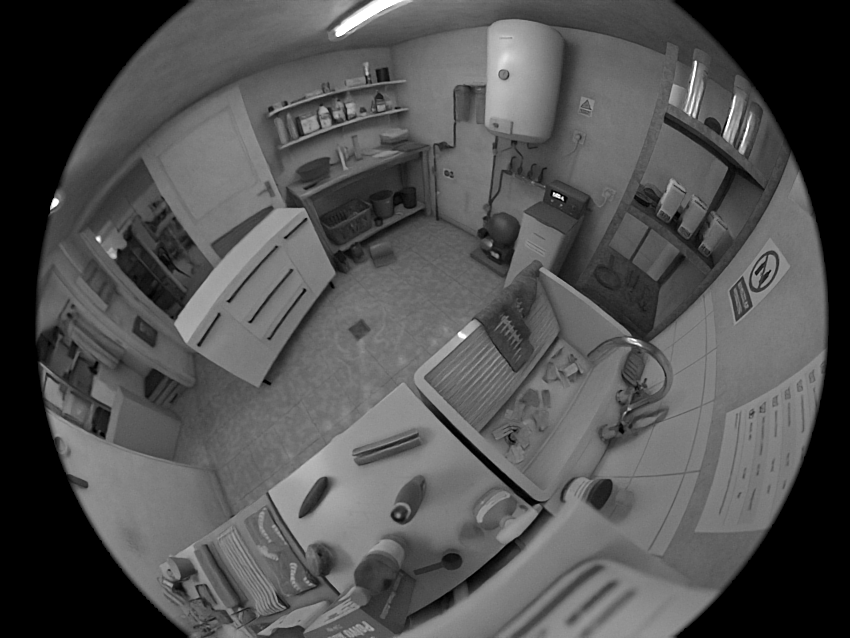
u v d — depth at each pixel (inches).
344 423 53.56
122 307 28.19
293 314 61.76
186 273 105.48
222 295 37.24
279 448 48.73
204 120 25.20
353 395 57.92
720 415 5.82
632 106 21.60
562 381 33.25
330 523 16.56
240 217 54.53
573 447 19.42
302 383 59.98
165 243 106.24
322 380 60.50
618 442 17.04
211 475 38.46
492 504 14.43
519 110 32.06
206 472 37.49
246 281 42.08
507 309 30.21
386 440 21.06
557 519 4.48
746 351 5.22
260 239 46.84
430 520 17.13
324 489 18.07
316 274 66.85
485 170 66.74
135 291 35.12
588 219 50.71
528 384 33.83
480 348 28.72
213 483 36.89
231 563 10.05
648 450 11.66
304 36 19.02
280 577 11.00
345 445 21.73
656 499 7.06
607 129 30.39
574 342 35.72
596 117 30.23
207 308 34.73
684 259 22.57
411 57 46.77
